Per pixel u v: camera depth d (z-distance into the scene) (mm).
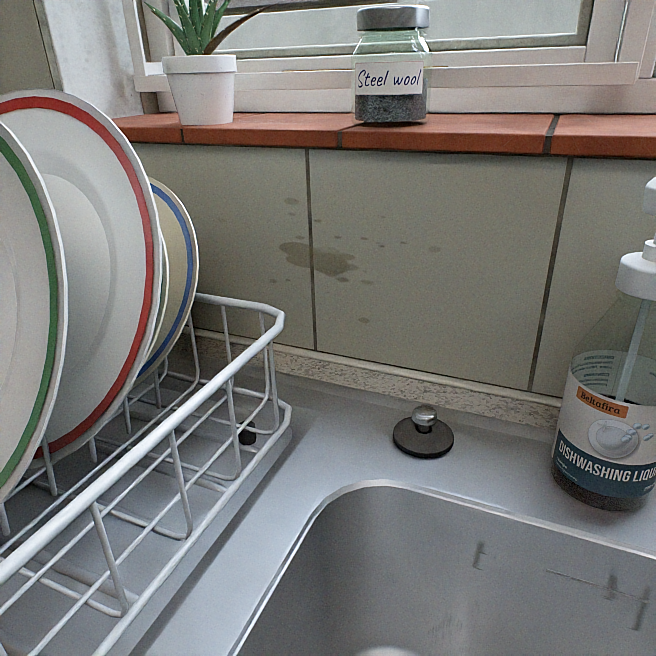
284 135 420
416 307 447
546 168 360
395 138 385
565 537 317
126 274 315
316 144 412
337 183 428
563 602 334
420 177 398
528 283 399
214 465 384
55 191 353
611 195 351
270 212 465
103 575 278
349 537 366
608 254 368
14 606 286
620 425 294
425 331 453
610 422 296
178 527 332
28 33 488
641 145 326
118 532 330
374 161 407
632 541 305
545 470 360
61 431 327
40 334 255
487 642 373
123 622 252
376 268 446
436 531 355
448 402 440
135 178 309
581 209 363
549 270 390
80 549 319
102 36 545
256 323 528
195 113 464
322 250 460
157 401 413
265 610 280
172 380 481
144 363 382
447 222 404
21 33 492
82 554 316
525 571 338
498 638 367
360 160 411
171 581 297
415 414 380
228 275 516
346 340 491
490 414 423
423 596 382
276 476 362
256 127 437
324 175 429
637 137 325
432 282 431
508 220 385
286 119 497
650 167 336
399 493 356
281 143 424
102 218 334
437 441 378
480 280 414
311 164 430
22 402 258
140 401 433
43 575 303
